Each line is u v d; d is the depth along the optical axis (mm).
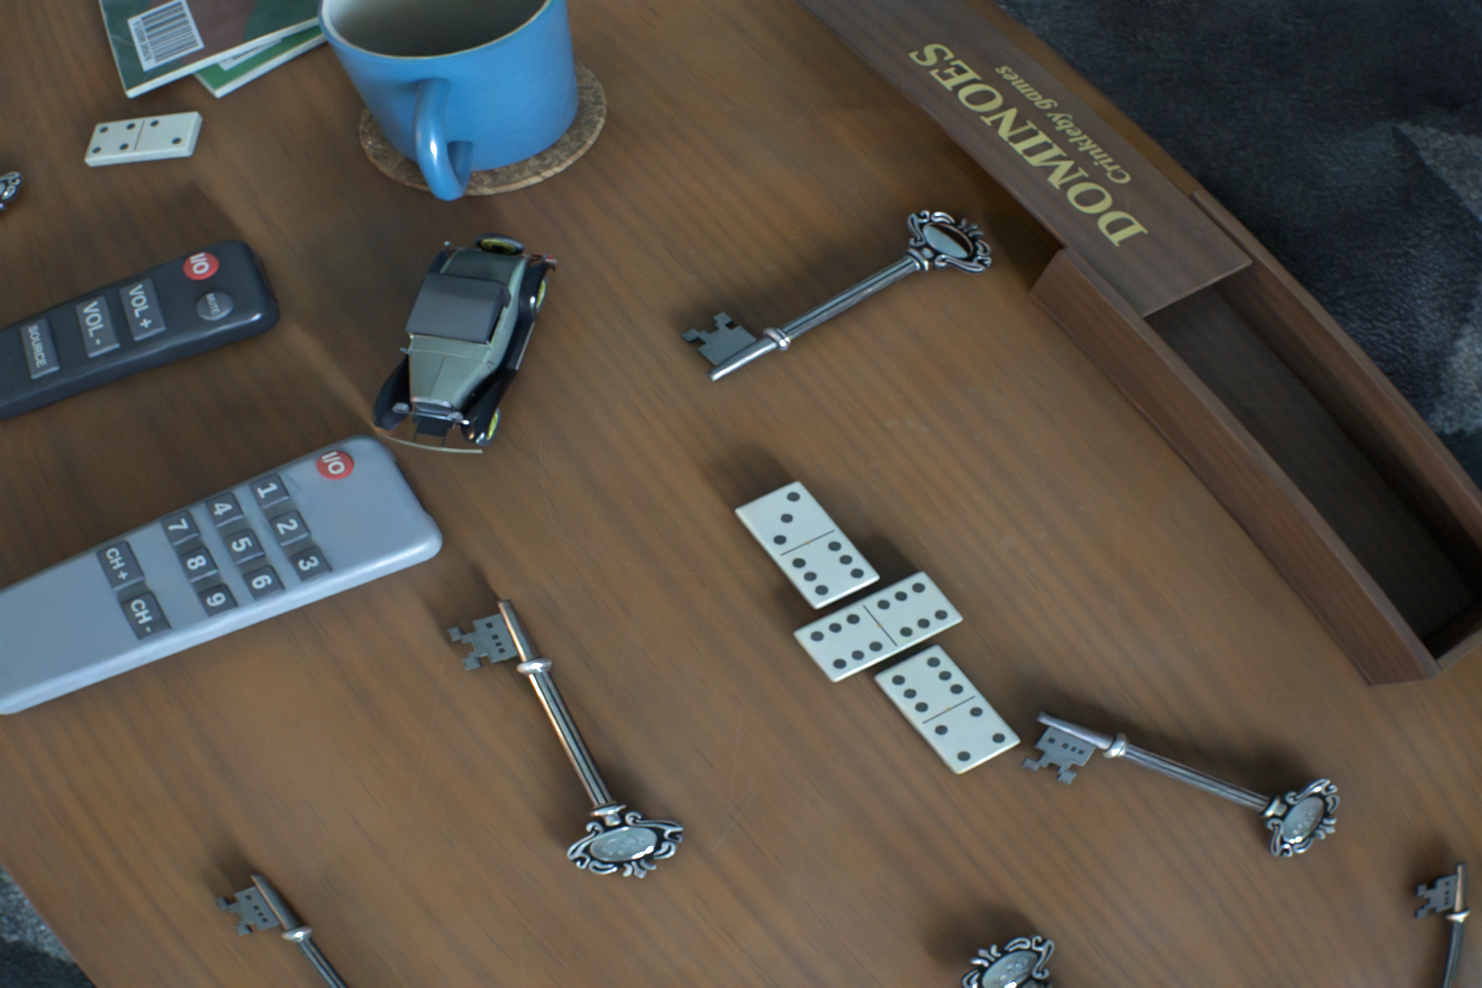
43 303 442
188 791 389
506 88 393
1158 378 402
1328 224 927
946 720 393
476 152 434
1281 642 410
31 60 480
